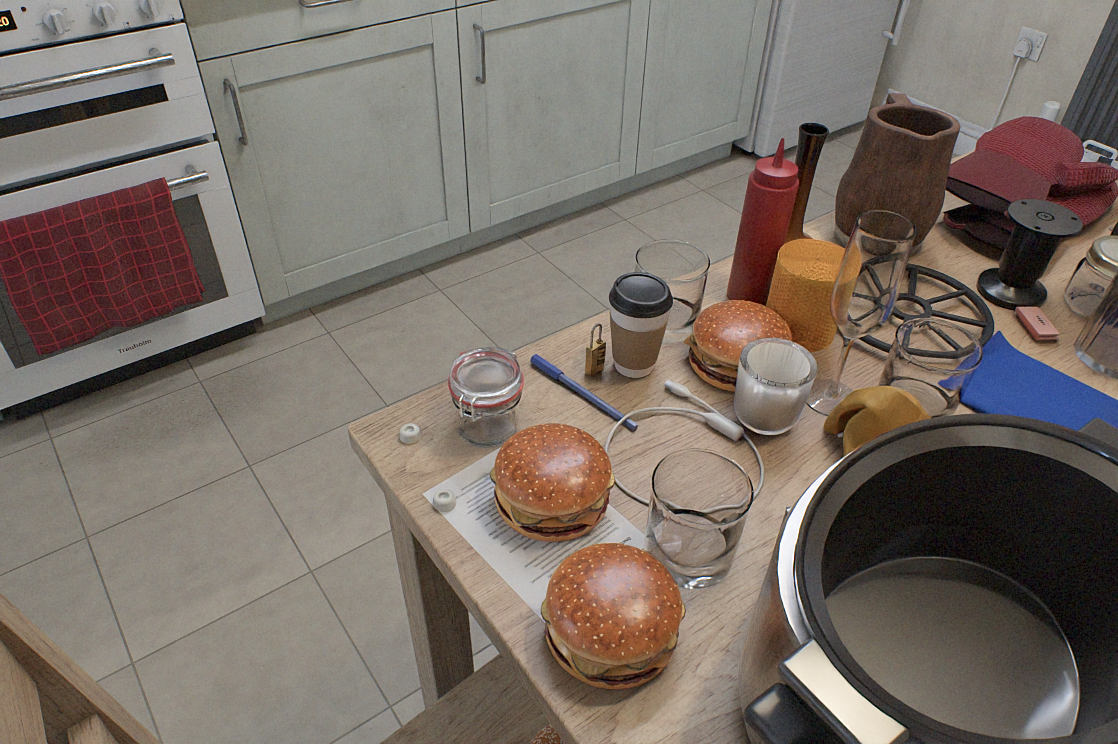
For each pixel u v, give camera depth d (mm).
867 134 1014
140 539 1639
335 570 1593
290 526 1670
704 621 681
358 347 2092
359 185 2024
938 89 2929
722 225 2562
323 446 1835
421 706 1395
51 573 1576
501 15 1988
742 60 2591
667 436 838
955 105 2900
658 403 874
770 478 799
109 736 558
